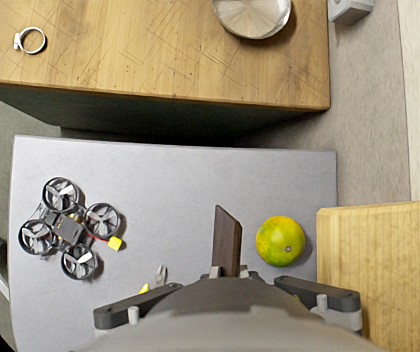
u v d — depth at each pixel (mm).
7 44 500
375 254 197
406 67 515
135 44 588
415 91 492
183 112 811
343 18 634
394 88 533
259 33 672
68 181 468
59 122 1039
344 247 191
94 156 507
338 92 690
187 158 564
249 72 660
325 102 708
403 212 211
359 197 590
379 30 582
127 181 519
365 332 184
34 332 407
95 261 465
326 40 741
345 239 192
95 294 460
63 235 445
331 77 722
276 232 536
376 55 584
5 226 1074
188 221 542
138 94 576
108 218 495
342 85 679
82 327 439
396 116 523
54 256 449
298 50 710
